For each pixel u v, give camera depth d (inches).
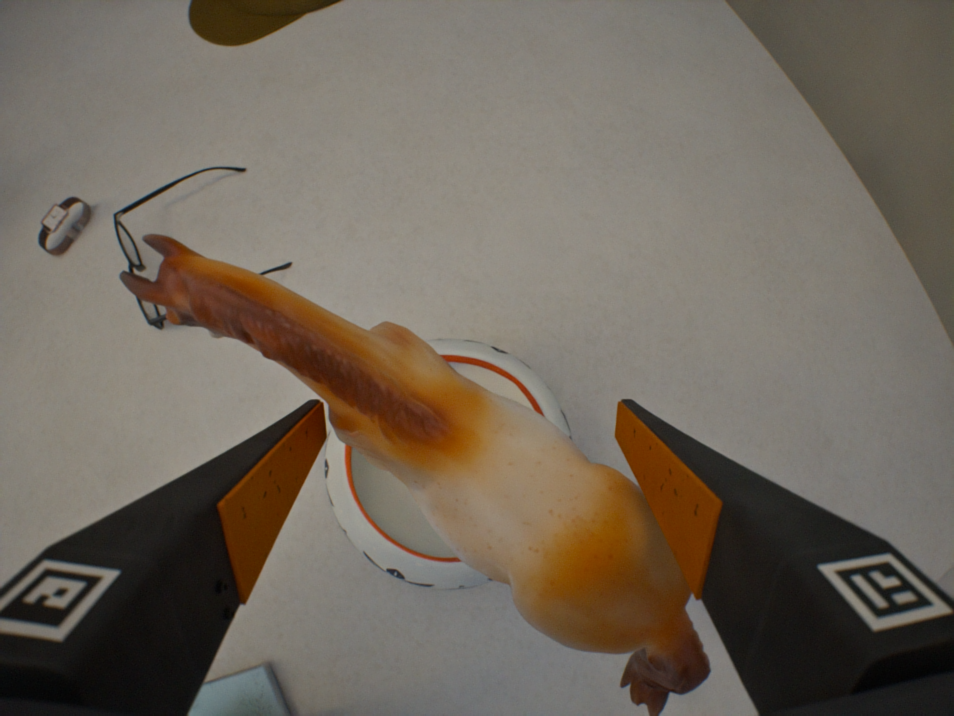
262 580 16.97
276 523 4.46
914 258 36.86
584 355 19.95
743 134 23.60
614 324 20.37
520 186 21.78
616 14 25.32
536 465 5.49
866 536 2.86
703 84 24.32
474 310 20.14
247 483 3.88
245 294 4.70
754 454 19.33
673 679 5.86
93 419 17.95
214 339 19.16
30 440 17.47
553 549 5.08
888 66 32.26
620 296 20.71
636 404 6.04
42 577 2.28
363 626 16.83
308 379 5.15
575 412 19.33
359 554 17.48
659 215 21.88
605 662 16.98
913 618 2.11
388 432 5.27
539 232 21.24
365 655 16.56
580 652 17.04
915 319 21.60
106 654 2.05
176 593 2.77
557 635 5.18
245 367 18.95
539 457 5.55
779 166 23.25
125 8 23.95
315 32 23.69
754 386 20.08
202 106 22.10
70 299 19.16
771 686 2.69
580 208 21.69
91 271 19.56
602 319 20.39
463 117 22.61
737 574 3.28
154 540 2.80
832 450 19.58
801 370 20.42
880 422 20.05
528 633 17.12
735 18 26.19
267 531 4.23
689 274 21.21
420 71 23.24
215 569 3.31
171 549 2.81
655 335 20.37
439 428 5.38
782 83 24.96
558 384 19.57
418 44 23.74
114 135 21.47
